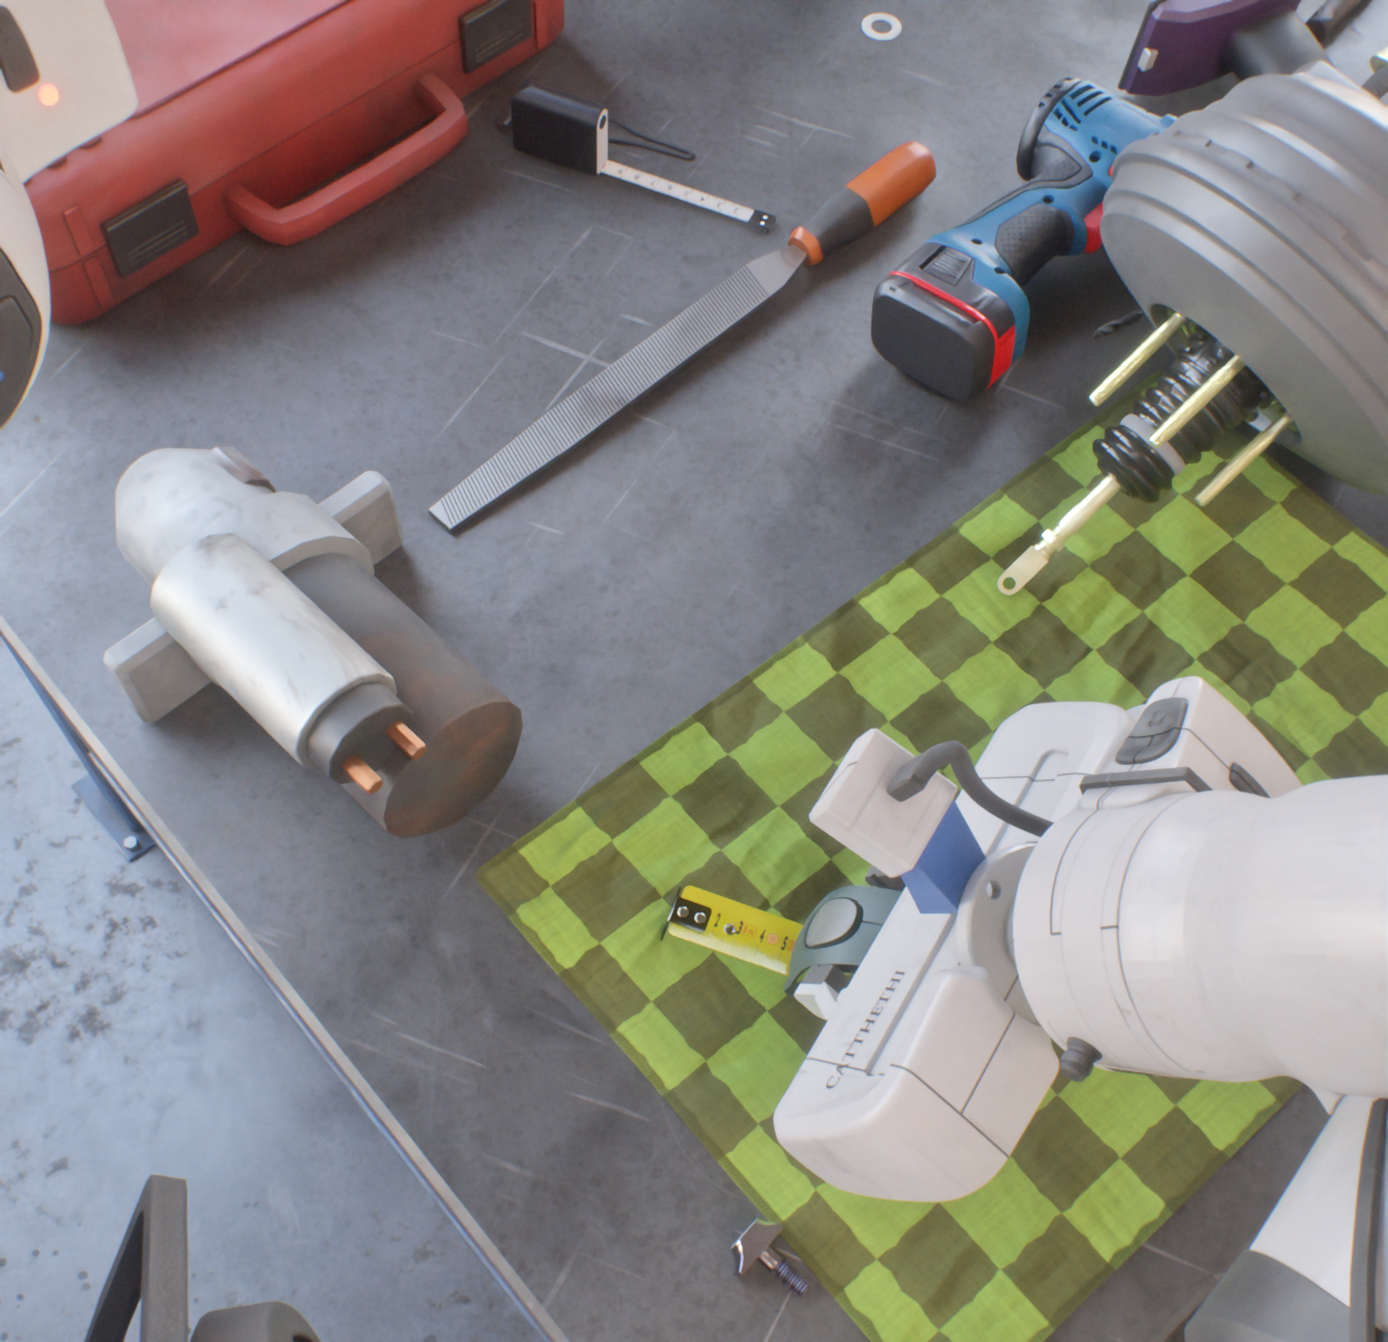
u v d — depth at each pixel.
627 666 0.775
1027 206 0.865
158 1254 0.139
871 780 0.541
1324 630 0.801
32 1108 1.597
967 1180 0.533
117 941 1.683
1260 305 0.685
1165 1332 0.643
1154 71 0.954
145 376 0.845
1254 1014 0.437
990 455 0.845
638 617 0.788
